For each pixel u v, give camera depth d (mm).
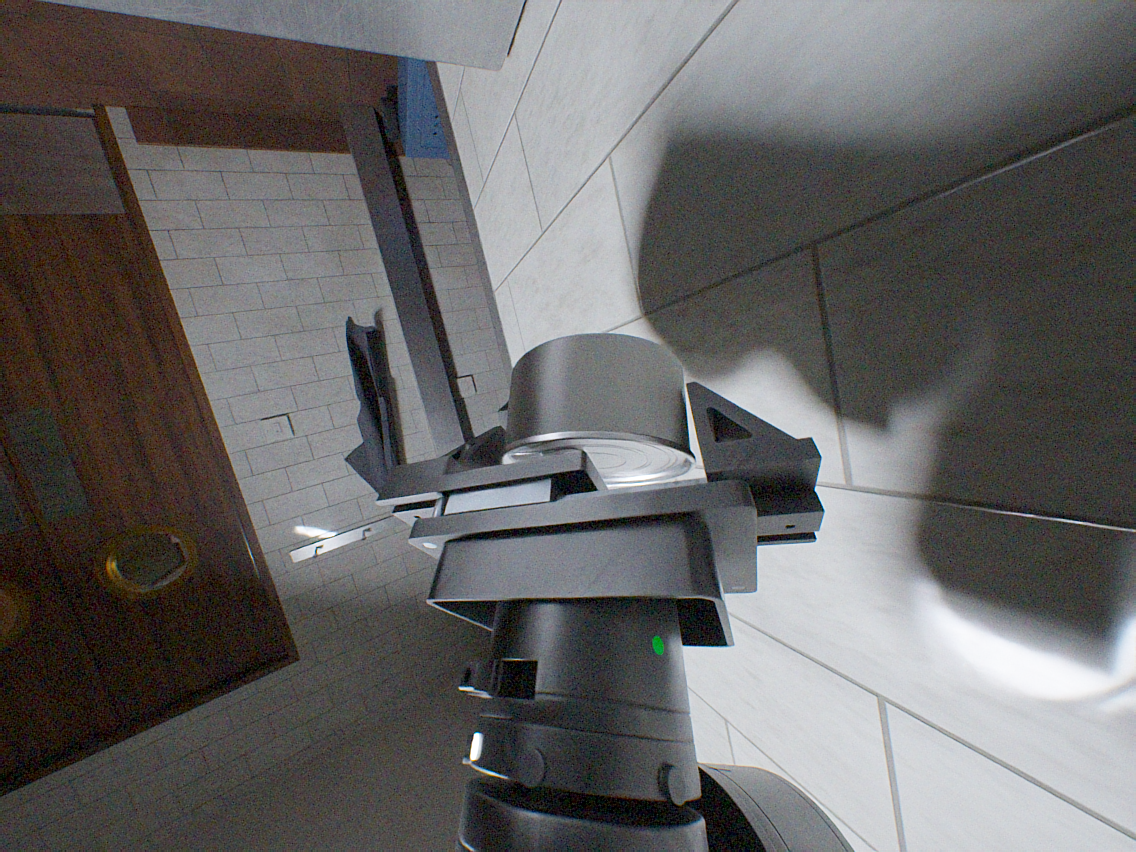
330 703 1427
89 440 1170
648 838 65
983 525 115
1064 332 93
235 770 1301
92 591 1174
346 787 1252
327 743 1423
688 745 81
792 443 110
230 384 1291
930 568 131
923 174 107
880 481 137
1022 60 88
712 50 150
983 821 137
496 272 420
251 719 1321
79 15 924
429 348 1486
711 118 157
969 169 99
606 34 194
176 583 1259
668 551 85
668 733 78
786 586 186
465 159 412
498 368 1718
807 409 154
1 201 1089
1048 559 105
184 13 196
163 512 1246
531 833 66
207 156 1262
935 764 146
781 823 94
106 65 1047
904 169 110
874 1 107
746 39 138
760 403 172
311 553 1386
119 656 1202
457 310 1634
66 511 1148
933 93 101
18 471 1106
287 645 1363
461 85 370
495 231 392
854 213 123
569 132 242
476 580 101
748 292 163
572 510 98
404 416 1540
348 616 1453
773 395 165
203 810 1264
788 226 142
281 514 1357
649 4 168
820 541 164
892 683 153
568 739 73
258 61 1135
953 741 139
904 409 125
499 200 363
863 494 143
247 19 206
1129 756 102
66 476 1148
